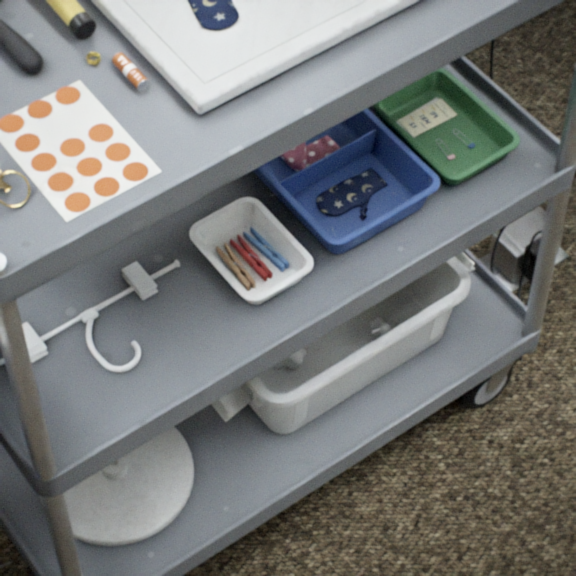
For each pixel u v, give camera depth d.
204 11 1.548
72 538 1.747
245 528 2.002
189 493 2.029
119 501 2.015
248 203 1.848
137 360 1.733
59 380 1.728
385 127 1.899
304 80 1.523
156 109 1.500
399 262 1.827
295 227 1.861
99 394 1.716
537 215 2.430
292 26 1.540
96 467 1.664
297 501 2.199
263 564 2.139
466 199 1.886
